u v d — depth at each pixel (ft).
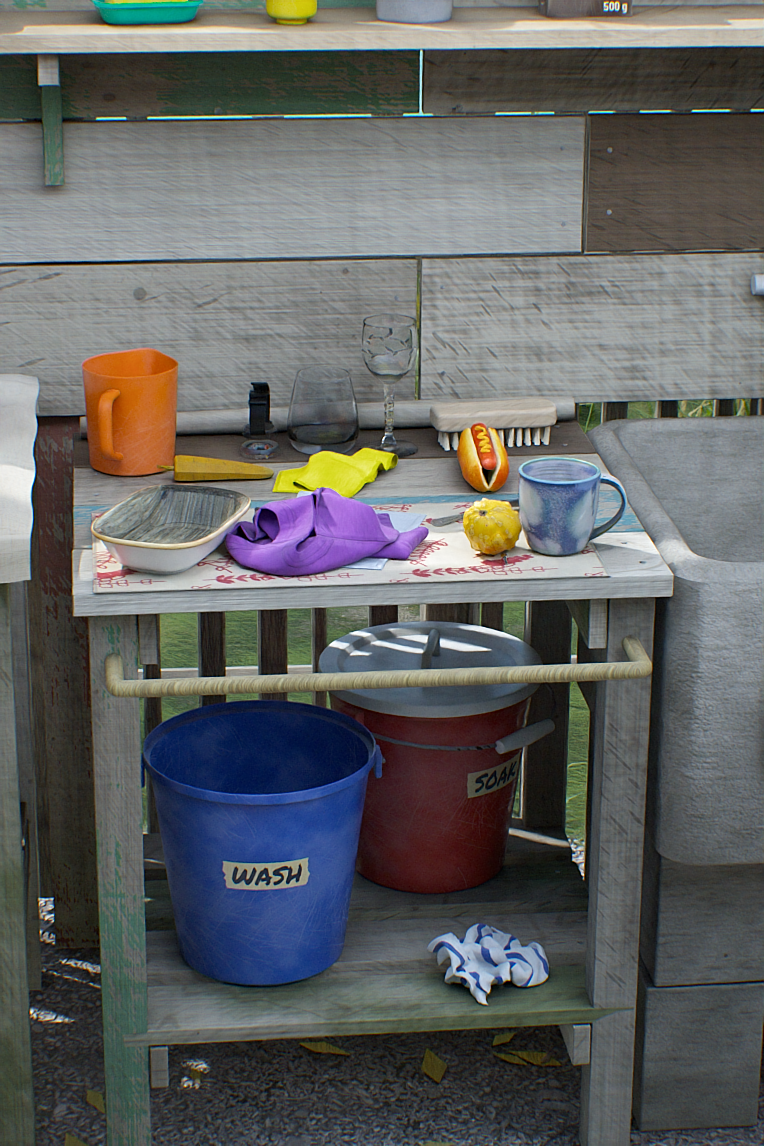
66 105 10.314
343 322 10.750
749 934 10.043
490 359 10.878
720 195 10.744
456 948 10.003
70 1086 10.594
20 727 10.896
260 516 9.429
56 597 11.097
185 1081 10.637
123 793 9.329
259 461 10.385
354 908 10.610
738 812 9.539
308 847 9.744
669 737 9.494
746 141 10.677
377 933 10.406
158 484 10.091
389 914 10.634
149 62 10.292
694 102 10.597
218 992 9.950
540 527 9.265
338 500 9.288
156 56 10.287
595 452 10.534
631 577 9.168
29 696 10.934
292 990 9.969
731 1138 10.268
